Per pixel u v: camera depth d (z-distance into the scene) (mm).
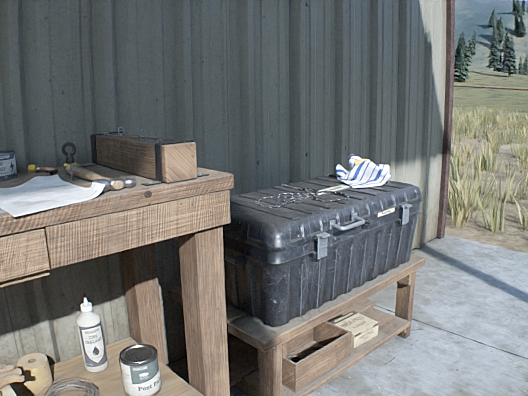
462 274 2671
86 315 1362
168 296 1774
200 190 1146
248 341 1383
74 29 1362
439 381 1676
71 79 1387
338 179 1933
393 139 2709
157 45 1575
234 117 1871
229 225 1442
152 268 1540
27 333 1402
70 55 1371
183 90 1655
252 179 1947
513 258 2885
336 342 1620
